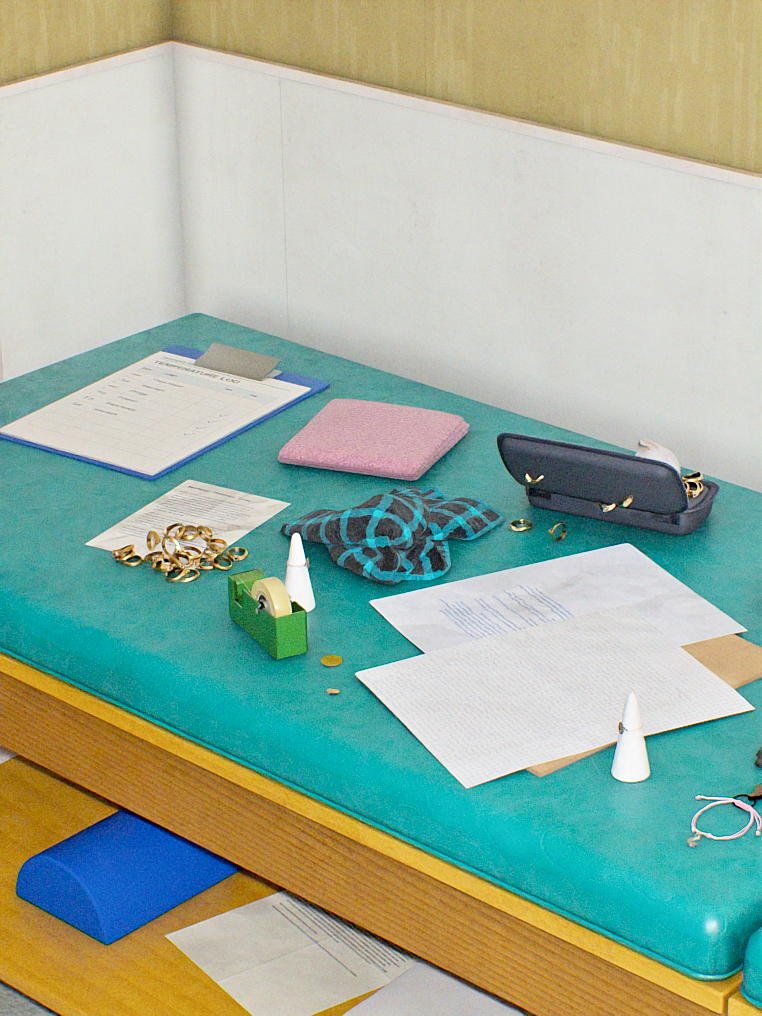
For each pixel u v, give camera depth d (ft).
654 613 7.922
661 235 8.899
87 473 8.995
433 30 9.350
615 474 8.259
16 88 9.745
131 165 10.294
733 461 8.998
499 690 7.497
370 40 9.577
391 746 7.260
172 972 8.906
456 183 9.473
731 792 7.003
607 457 8.242
